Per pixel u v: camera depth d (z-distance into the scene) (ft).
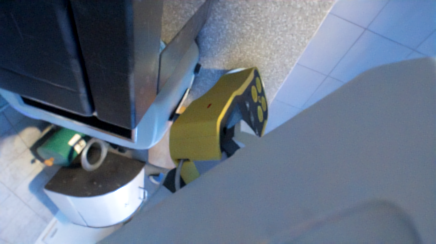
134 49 0.341
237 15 1.144
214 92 0.523
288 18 1.114
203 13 0.875
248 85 0.555
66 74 0.384
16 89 0.436
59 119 1.049
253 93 0.589
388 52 3.951
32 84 0.418
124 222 6.393
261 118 0.638
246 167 0.204
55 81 0.401
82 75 0.392
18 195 2.050
